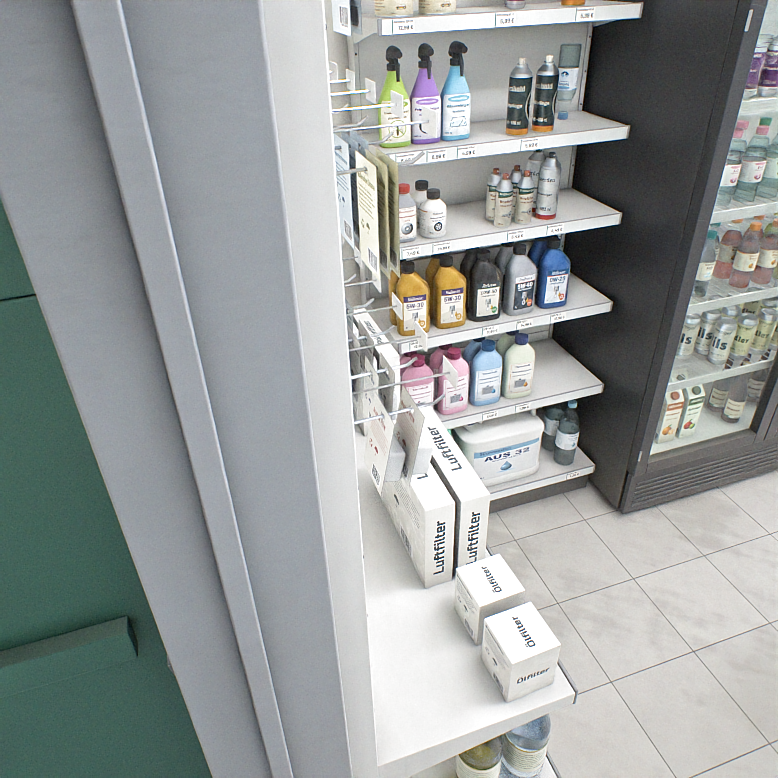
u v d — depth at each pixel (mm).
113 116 301
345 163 779
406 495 1176
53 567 837
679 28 1725
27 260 333
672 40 1756
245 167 344
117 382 385
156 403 401
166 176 334
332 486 615
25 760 1016
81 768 1071
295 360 417
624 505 2431
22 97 296
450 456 1193
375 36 1842
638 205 2019
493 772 1131
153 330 375
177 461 428
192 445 411
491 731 991
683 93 1757
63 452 755
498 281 2052
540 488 2544
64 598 870
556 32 2004
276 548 500
